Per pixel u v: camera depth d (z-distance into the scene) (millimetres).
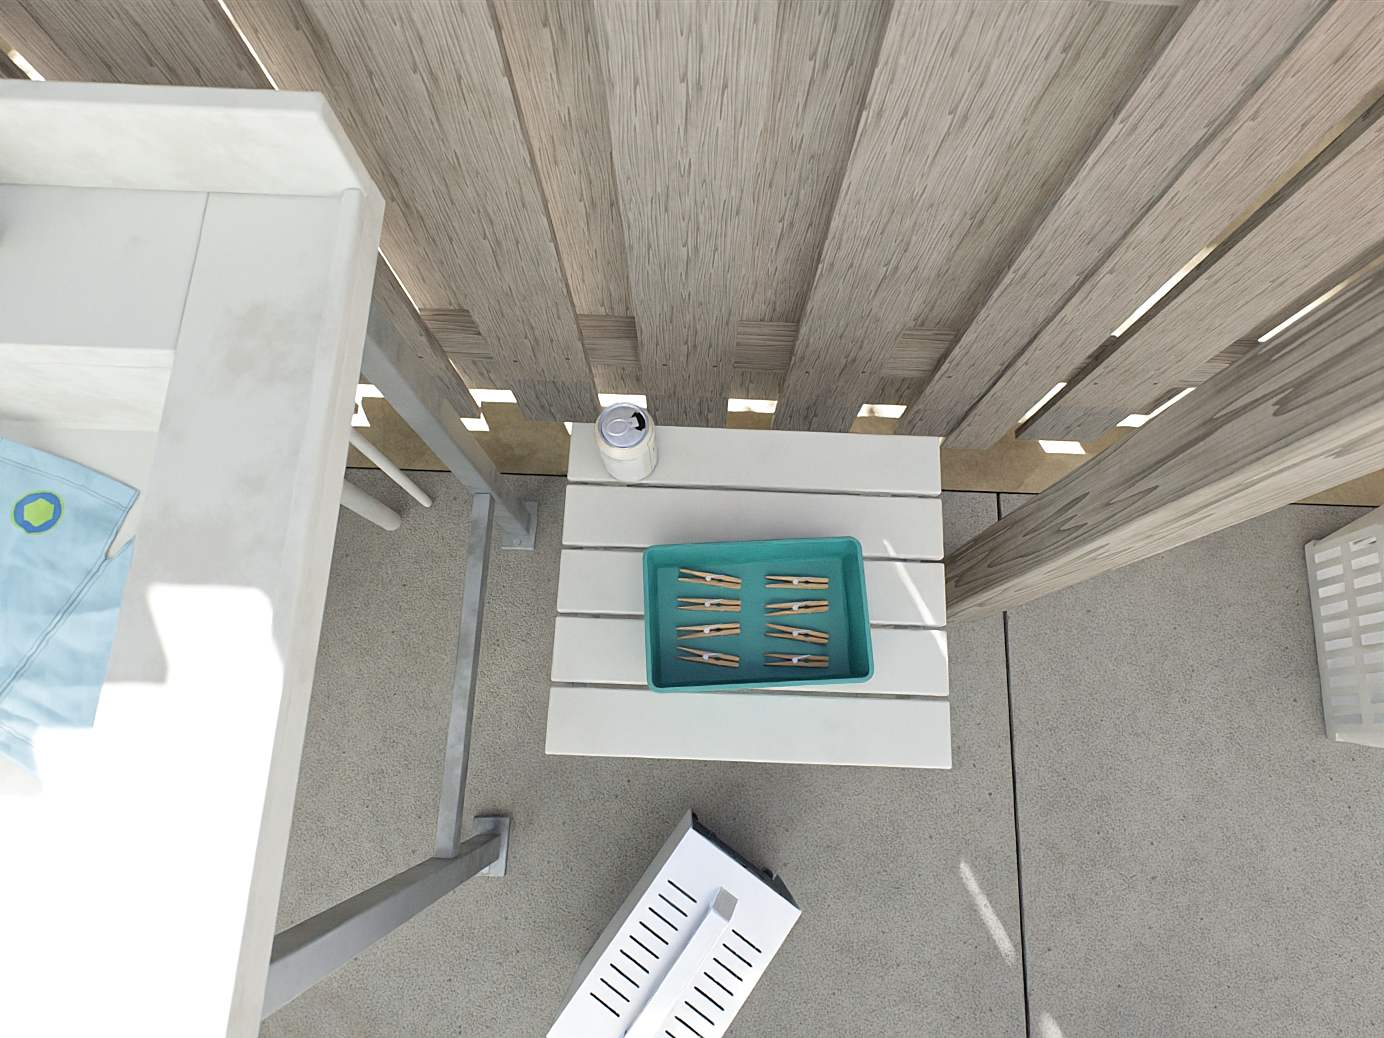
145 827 514
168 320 601
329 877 1356
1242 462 625
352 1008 1308
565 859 1367
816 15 710
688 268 997
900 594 980
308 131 557
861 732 939
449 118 765
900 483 1015
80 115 551
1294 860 1377
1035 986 1325
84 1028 486
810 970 1328
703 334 1162
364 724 1418
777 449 1024
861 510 1006
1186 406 701
